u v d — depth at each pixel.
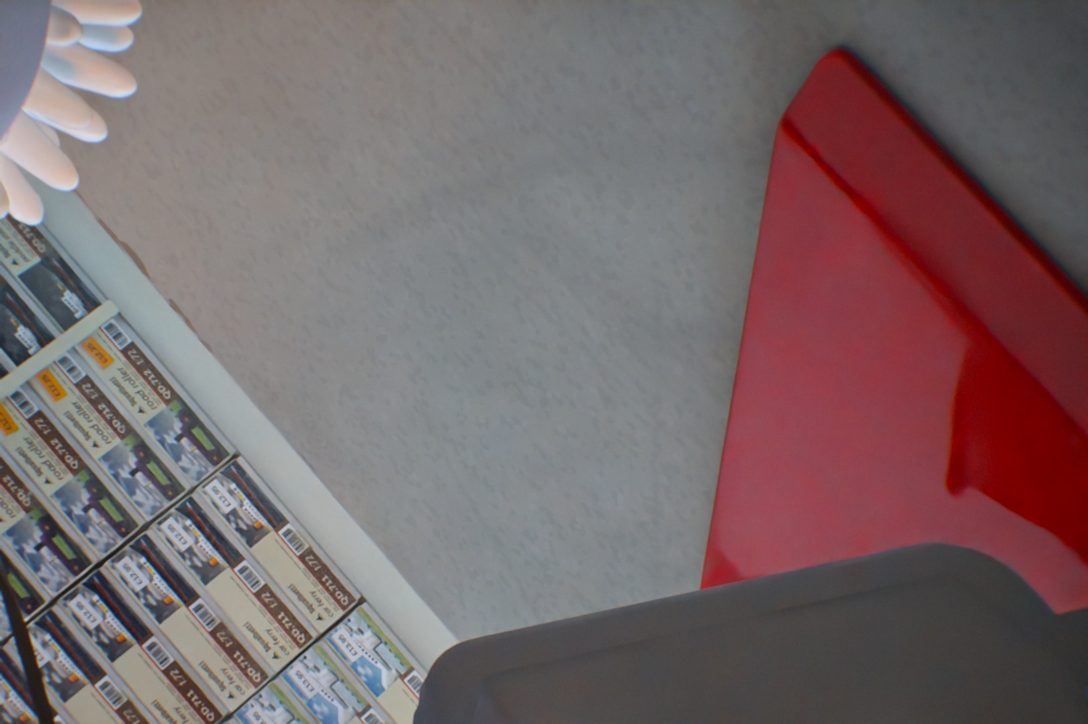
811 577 0.099
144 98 0.371
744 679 0.088
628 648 0.088
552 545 0.365
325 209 0.357
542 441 0.353
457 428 0.365
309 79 0.343
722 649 0.089
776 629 0.090
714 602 0.097
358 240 0.356
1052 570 0.294
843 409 0.303
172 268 0.391
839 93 0.278
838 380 0.301
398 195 0.344
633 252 0.319
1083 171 0.266
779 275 0.297
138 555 1.781
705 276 0.313
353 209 0.352
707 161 0.301
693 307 0.317
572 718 0.085
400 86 0.331
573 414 0.345
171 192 0.380
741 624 0.090
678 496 0.340
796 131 0.282
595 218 0.320
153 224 0.388
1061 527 0.289
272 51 0.345
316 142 0.350
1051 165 0.268
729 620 0.096
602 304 0.329
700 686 0.088
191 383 1.824
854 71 0.276
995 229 0.275
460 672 0.091
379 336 0.365
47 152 0.324
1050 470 0.285
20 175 0.334
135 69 0.368
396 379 0.368
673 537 0.346
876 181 0.280
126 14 0.317
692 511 0.340
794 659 0.089
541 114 0.316
